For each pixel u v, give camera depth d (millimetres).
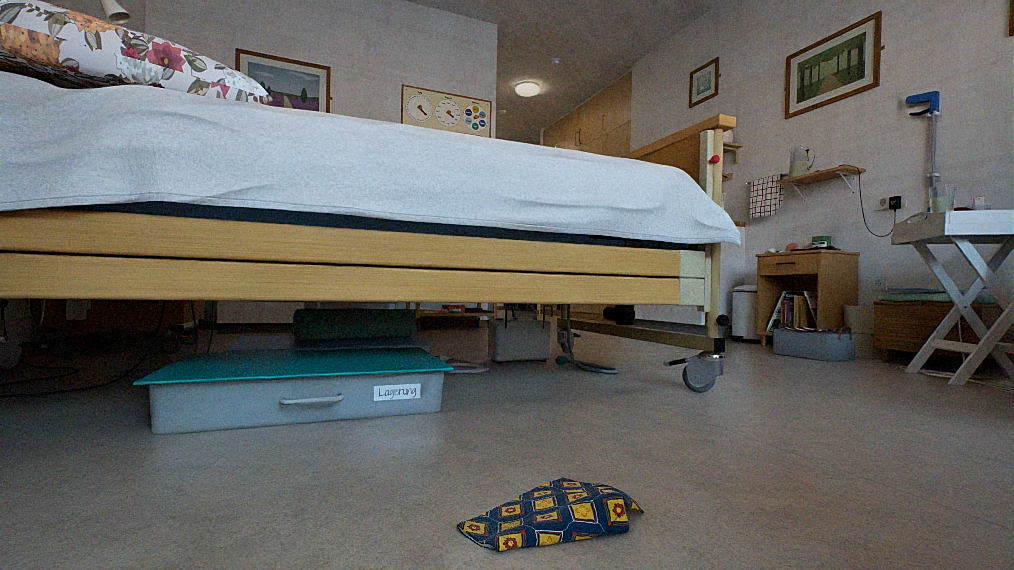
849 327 2573
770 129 3310
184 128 910
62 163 845
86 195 846
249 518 633
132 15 2949
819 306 2624
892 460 919
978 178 2288
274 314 3086
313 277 1021
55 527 607
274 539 581
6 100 861
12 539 579
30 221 847
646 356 2345
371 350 1463
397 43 3781
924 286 2469
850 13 2846
